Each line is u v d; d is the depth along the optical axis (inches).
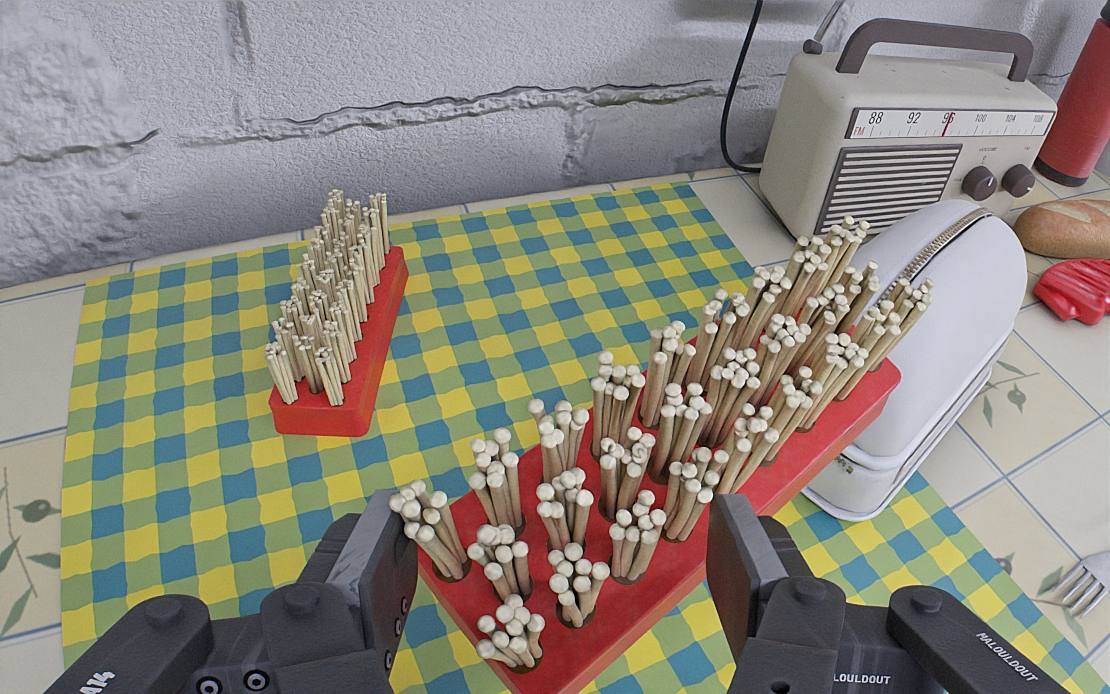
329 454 12.60
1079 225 27.56
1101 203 29.10
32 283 11.86
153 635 2.42
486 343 16.31
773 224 24.00
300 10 14.83
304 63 15.66
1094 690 14.13
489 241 18.98
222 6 13.41
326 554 3.86
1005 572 16.02
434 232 18.48
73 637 7.66
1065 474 19.13
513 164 21.88
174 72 13.39
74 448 9.95
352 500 12.12
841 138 20.78
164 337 12.73
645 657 12.02
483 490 4.80
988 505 17.52
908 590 4.52
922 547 15.92
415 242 17.90
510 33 19.10
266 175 16.58
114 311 12.52
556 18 19.74
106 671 2.07
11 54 10.16
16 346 10.61
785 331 6.62
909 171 23.20
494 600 5.55
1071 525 17.77
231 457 11.56
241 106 15.09
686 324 19.04
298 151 16.87
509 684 5.62
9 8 9.66
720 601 5.26
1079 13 36.19
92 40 11.52
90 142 12.61
